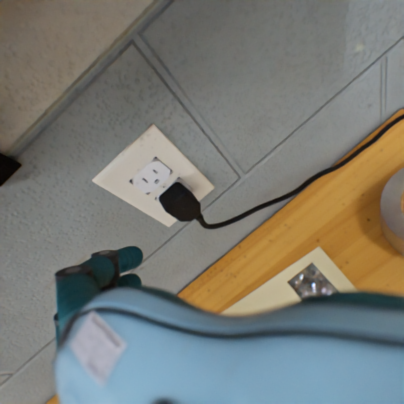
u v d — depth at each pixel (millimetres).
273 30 239
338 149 408
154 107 234
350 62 305
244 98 271
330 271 365
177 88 233
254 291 402
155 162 263
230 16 215
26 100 189
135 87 216
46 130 207
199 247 407
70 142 221
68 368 60
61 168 231
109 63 197
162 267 396
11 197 228
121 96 216
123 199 279
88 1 170
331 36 271
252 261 422
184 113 251
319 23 255
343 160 386
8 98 183
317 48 272
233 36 226
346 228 378
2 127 193
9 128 195
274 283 393
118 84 209
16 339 351
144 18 189
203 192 325
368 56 312
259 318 50
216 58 231
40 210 248
